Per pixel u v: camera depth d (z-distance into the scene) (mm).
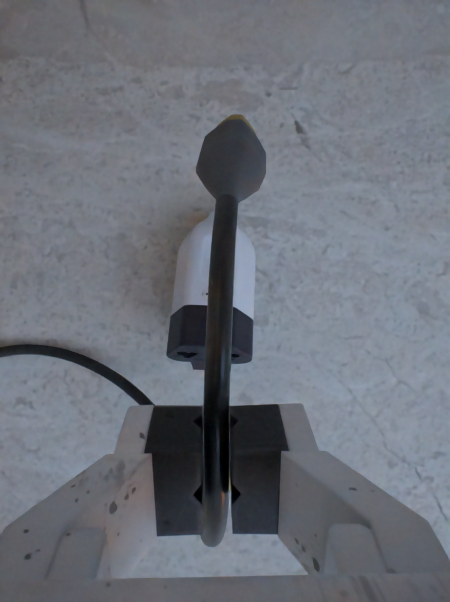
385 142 223
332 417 217
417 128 223
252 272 204
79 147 233
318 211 223
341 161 224
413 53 225
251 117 228
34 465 225
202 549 217
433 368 215
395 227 221
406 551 59
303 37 229
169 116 231
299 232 223
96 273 229
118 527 74
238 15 232
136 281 227
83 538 61
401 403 215
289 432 85
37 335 229
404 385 216
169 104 231
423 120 223
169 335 194
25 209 233
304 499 76
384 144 223
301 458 78
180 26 234
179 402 222
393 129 223
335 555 59
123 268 228
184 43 233
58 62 237
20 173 234
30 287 230
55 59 237
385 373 217
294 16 230
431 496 212
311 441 82
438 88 223
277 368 220
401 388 216
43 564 58
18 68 238
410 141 223
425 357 216
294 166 225
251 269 204
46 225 232
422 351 216
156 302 226
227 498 94
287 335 221
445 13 225
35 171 234
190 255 197
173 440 83
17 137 236
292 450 80
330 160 225
